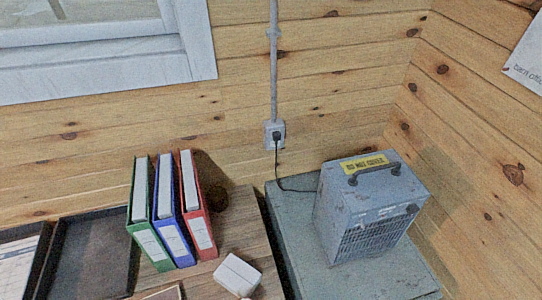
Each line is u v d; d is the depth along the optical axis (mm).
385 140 1215
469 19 742
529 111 646
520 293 750
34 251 946
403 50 937
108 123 816
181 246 827
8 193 885
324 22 789
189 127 907
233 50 770
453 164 884
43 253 931
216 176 1108
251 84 862
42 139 792
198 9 658
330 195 818
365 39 866
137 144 895
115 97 768
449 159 897
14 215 954
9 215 948
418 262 972
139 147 905
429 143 966
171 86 792
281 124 954
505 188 735
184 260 891
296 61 850
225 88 846
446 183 927
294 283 972
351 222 743
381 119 1153
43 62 659
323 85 944
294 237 1026
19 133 761
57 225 965
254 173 1162
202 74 774
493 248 803
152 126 865
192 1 643
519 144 680
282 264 1163
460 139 841
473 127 791
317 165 1248
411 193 760
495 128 734
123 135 858
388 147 1203
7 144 773
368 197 747
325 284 912
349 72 937
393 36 887
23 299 803
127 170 958
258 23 746
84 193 976
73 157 861
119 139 864
